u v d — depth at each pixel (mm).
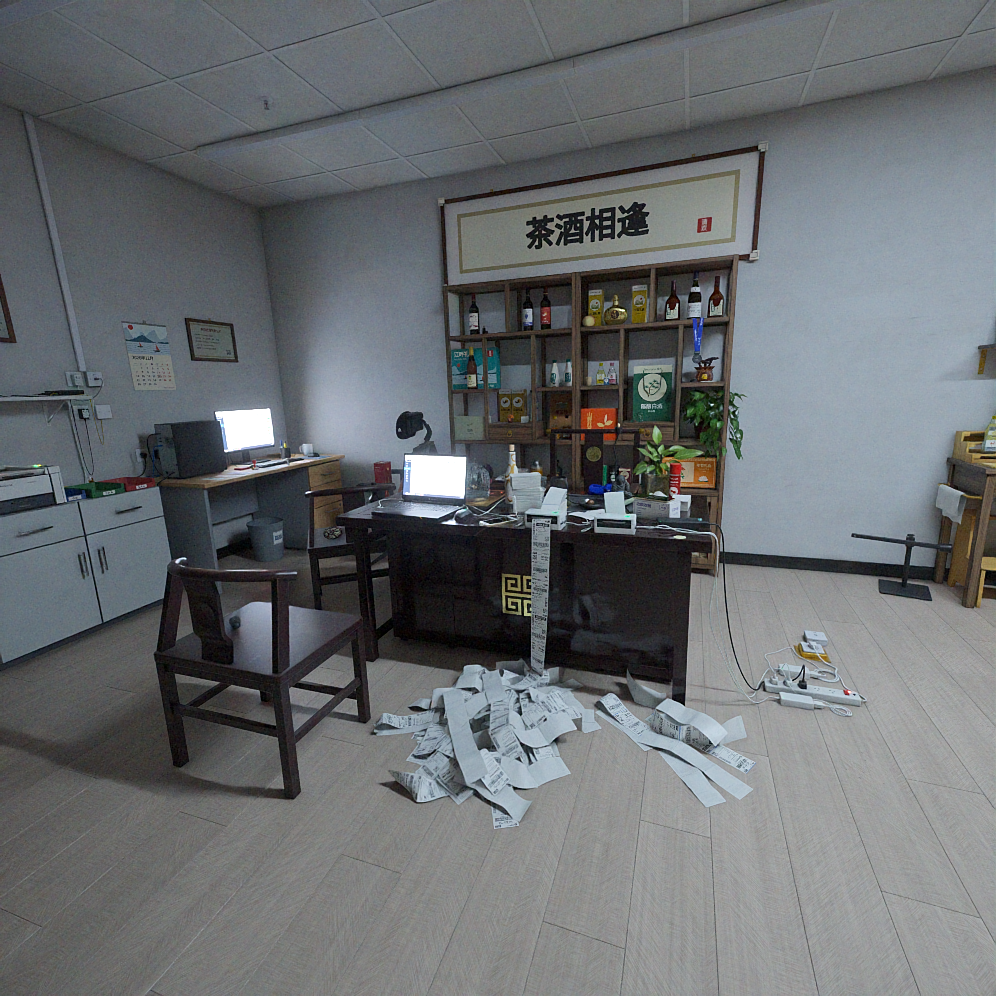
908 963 1197
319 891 1392
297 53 2441
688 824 1561
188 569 1617
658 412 3505
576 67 2519
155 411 3651
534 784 1721
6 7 2085
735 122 3190
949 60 2706
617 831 1543
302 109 2913
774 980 1165
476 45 2415
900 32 2465
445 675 2392
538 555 2078
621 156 3430
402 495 2577
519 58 2518
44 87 2689
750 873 1407
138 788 1781
